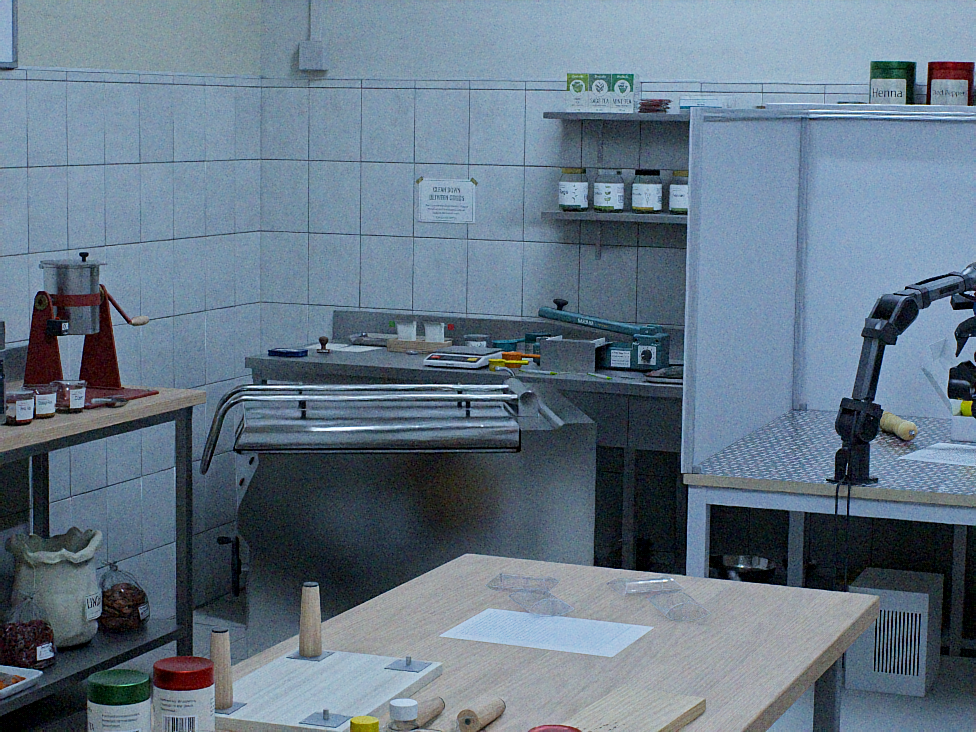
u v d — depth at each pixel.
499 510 5.372
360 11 7.144
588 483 5.394
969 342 5.663
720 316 5.023
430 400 5.609
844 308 5.774
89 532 5.805
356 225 7.236
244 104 7.221
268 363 6.685
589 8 6.827
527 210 6.986
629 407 6.256
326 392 5.914
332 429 5.290
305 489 5.300
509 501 5.373
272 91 7.307
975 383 4.603
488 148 7.016
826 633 3.414
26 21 6.017
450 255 7.111
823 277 5.786
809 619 3.508
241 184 7.236
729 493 4.758
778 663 3.224
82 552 5.660
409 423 5.356
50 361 5.582
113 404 5.539
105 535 6.570
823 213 5.766
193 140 6.920
